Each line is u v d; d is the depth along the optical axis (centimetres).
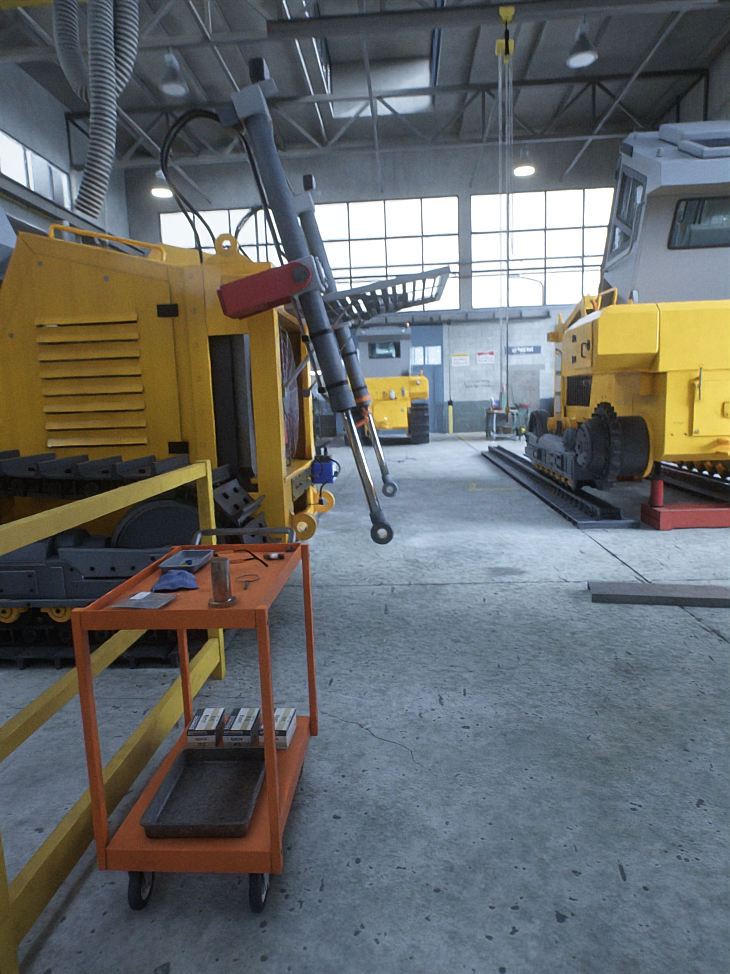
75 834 176.9
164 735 241.5
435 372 2254.5
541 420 904.3
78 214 1883.0
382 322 2256.2
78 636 157.0
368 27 858.8
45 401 370.9
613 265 660.3
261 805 181.0
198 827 167.4
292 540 224.1
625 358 572.5
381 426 1745.9
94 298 360.1
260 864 163.1
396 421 1743.7
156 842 167.2
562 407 928.0
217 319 356.7
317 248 483.3
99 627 156.3
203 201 2235.0
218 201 2231.7
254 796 177.2
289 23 863.3
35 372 368.7
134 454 372.1
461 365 2260.1
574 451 656.5
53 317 363.1
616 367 583.0
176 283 357.2
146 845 166.2
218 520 330.3
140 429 369.6
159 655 328.9
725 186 540.3
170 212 2250.5
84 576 332.6
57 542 340.5
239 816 175.9
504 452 1283.7
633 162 596.1
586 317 631.8
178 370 364.5
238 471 376.1
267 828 171.2
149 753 227.5
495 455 1327.2
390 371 1787.6
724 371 563.7
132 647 341.6
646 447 604.2
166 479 250.2
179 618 154.6
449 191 2176.9
